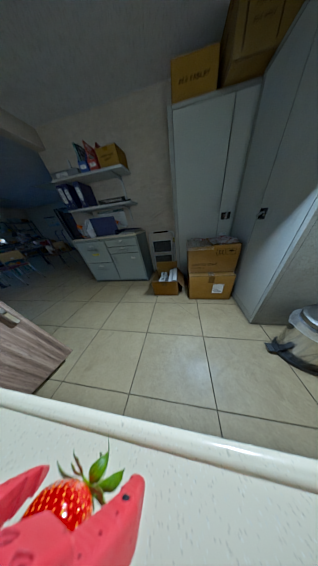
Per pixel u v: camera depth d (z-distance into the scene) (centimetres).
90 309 149.1
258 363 77.5
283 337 76.4
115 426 10.6
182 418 60.1
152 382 74.8
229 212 129.8
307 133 52.3
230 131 101.4
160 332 107.2
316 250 60.1
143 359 87.9
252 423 56.2
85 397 71.9
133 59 90.3
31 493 7.2
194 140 100.4
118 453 9.4
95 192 169.8
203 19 75.7
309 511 6.9
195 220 138.4
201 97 87.0
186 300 143.5
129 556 5.0
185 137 100.1
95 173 135.6
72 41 78.0
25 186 295.5
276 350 79.4
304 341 63.6
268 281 79.7
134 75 100.2
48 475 8.9
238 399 63.8
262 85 78.1
